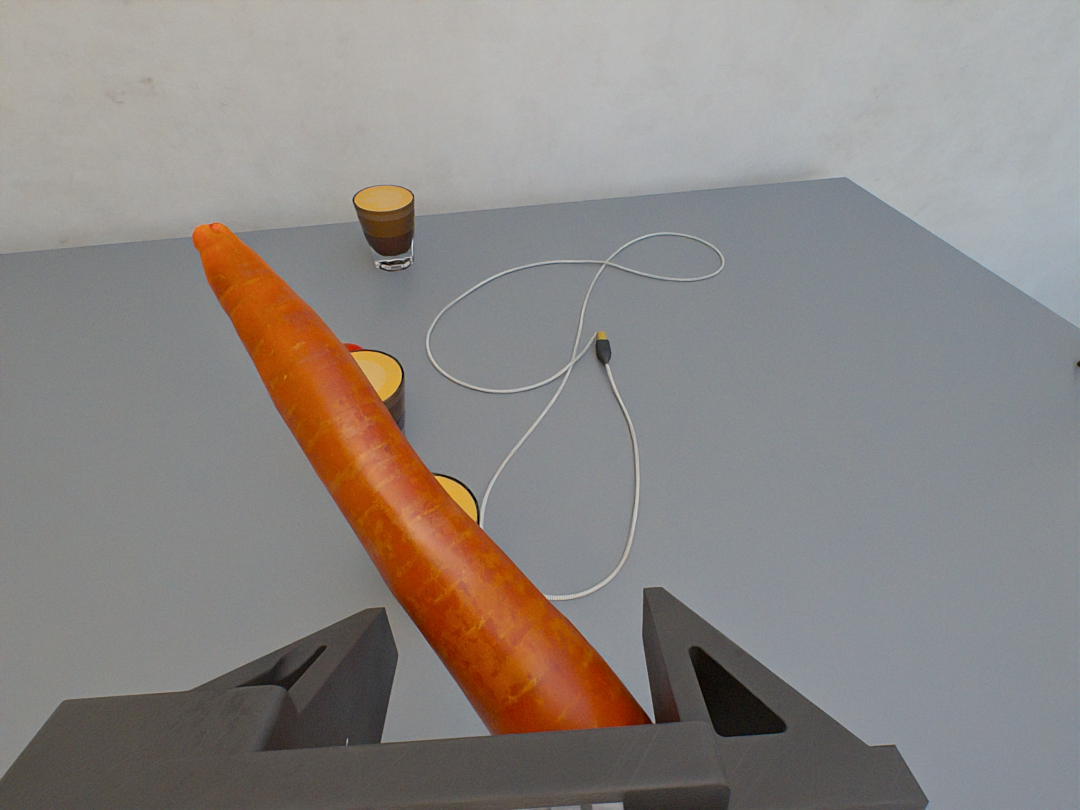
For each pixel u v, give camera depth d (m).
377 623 0.113
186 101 0.655
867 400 0.534
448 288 0.638
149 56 0.617
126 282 0.620
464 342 0.571
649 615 0.113
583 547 0.409
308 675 0.089
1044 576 0.408
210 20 0.608
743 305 0.639
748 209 0.814
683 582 0.393
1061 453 0.495
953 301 0.663
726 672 0.099
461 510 0.122
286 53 0.647
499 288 0.642
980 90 0.926
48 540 0.395
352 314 0.596
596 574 0.394
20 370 0.515
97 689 0.329
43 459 0.445
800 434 0.499
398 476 0.116
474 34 0.681
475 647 0.107
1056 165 1.095
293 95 0.679
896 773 0.081
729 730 0.104
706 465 0.469
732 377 0.549
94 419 0.477
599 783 0.060
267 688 0.073
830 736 0.086
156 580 0.378
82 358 0.530
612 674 0.114
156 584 0.376
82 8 0.575
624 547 0.410
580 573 0.394
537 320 0.602
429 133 0.751
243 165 0.720
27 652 0.342
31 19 0.571
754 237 0.754
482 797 0.059
